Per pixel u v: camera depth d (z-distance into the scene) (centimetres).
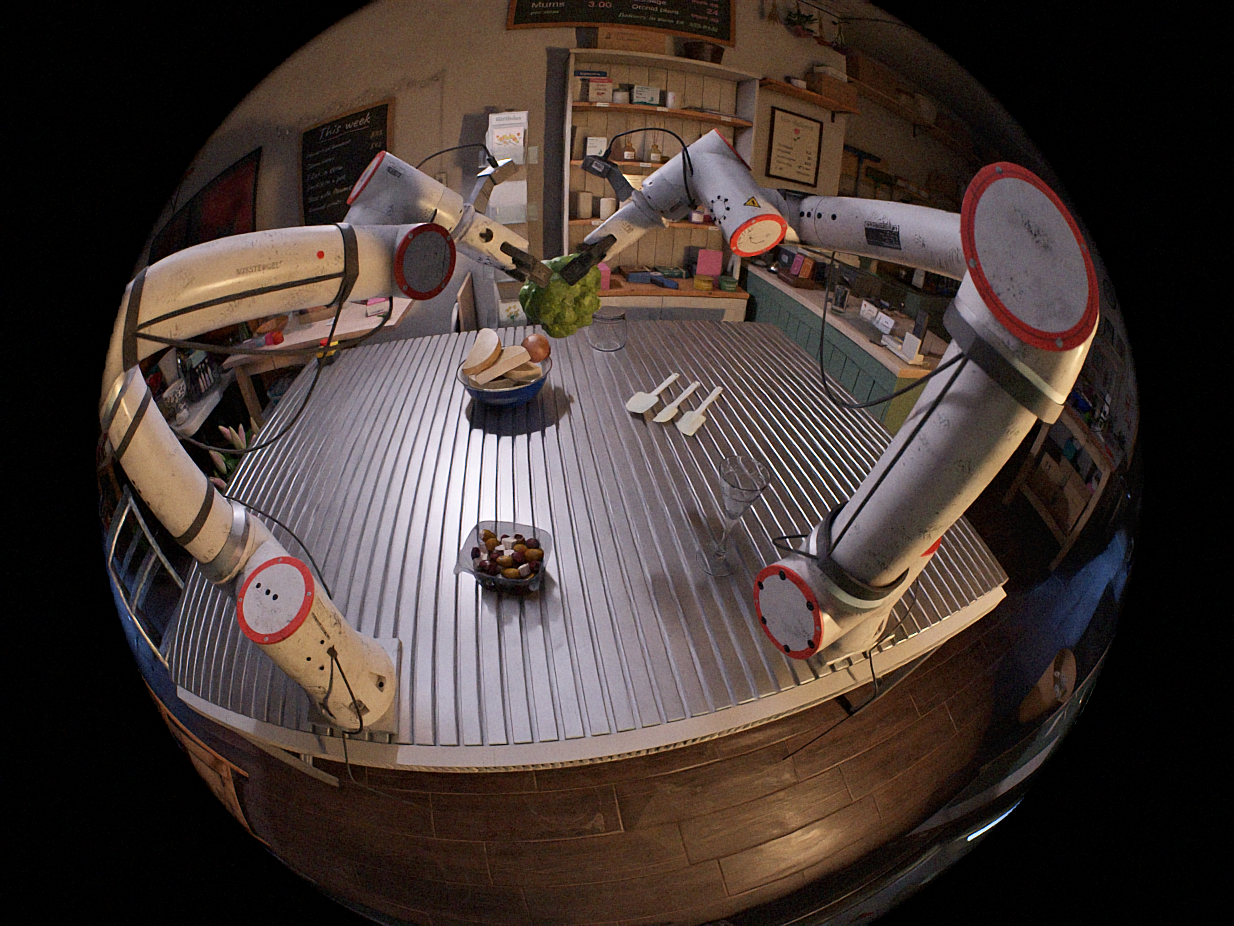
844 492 84.3
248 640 47.3
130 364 11.5
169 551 133.1
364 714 41.2
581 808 94.4
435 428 95.1
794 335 171.3
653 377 117.4
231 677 40.6
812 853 76.6
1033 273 12.9
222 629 47.5
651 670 55.6
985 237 15.3
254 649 46.5
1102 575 134.2
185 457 27.8
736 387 117.4
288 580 35.1
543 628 59.7
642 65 135.1
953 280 310.6
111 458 82.0
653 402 104.0
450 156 152.9
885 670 54.8
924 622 58.3
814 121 161.3
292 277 24.2
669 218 54.8
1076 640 106.7
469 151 153.7
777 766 103.9
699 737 47.7
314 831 63.9
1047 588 143.4
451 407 102.2
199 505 29.3
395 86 118.1
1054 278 11.4
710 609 62.5
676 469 87.7
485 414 101.1
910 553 30.5
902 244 34.3
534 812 92.0
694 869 77.9
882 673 55.5
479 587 64.7
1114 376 154.5
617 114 153.2
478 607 61.8
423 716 45.9
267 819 54.8
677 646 57.5
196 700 32.9
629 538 73.1
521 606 62.7
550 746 45.3
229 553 33.3
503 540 64.7
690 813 93.5
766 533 75.1
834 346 145.7
